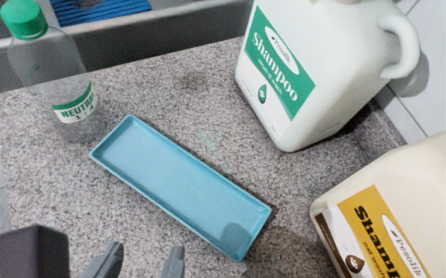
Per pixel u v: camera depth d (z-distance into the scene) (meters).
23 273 0.109
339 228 0.391
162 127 0.503
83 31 0.563
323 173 0.504
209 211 0.447
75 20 0.997
